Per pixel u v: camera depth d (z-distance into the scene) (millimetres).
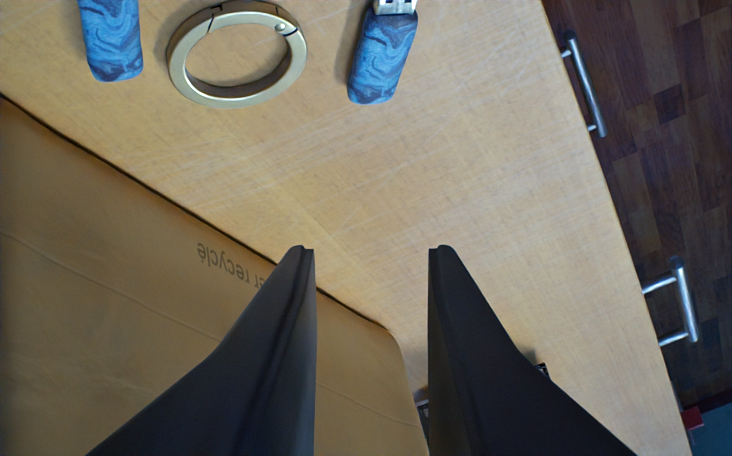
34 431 224
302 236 382
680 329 815
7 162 262
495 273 446
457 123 342
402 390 445
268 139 326
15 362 229
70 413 241
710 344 3327
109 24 253
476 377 84
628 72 1870
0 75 270
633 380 623
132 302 289
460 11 294
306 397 105
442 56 310
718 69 1927
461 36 304
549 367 565
